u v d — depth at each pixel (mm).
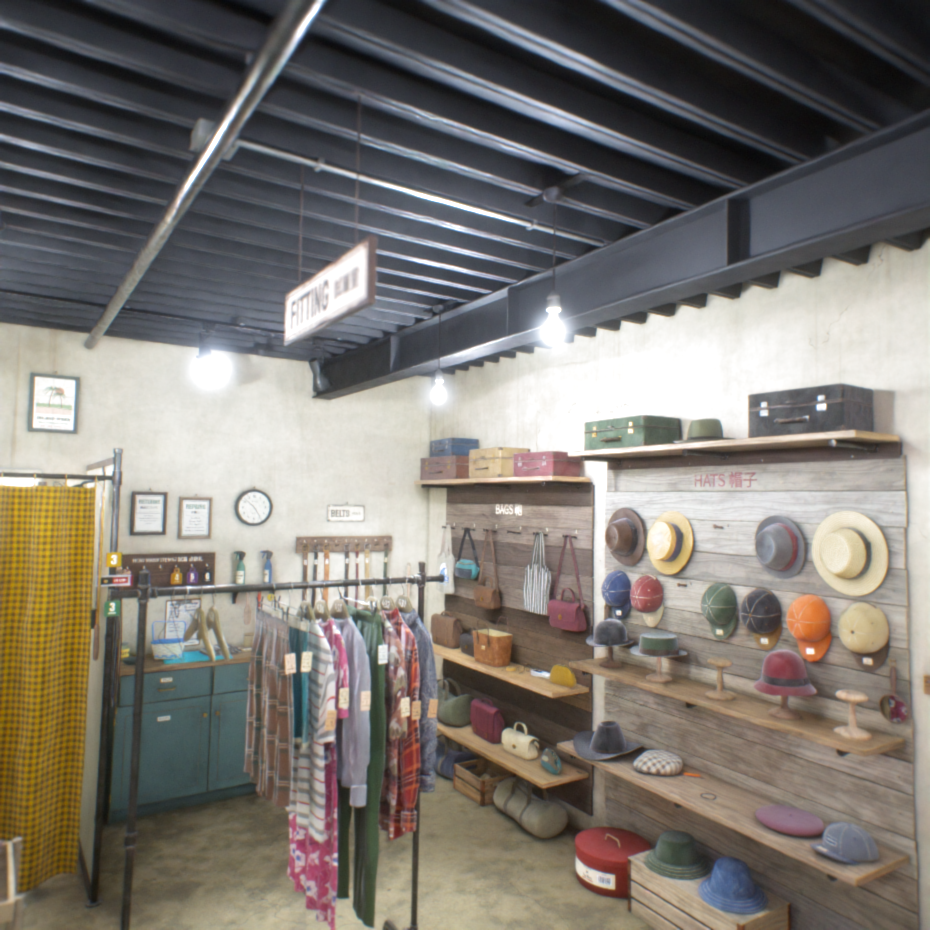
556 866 3864
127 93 1883
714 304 3641
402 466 5842
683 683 3556
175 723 4467
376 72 1813
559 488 4541
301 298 2090
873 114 1925
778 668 2991
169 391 4912
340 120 1980
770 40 1684
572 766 4310
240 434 5155
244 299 3824
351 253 1798
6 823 3331
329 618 2674
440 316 3903
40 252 3163
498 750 4560
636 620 3958
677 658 3713
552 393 4678
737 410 3499
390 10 1609
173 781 4451
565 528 4498
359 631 2782
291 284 3548
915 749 2785
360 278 1746
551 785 4068
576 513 4401
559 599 4501
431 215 2594
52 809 3412
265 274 3284
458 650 5226
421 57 1669
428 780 2692
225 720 4625
